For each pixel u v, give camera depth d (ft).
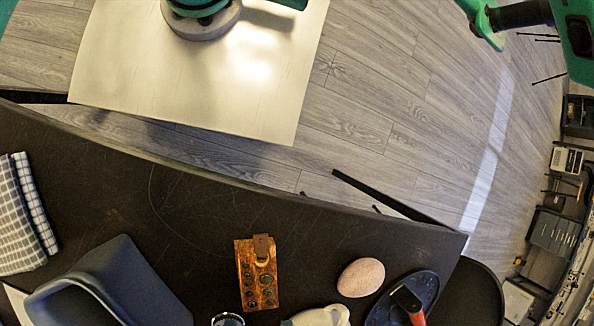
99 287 0.431
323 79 3.476
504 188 6.036
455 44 4.305
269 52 1.363
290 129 1.502
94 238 0.740
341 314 0.983
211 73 1.271
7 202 0.398
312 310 1.098
